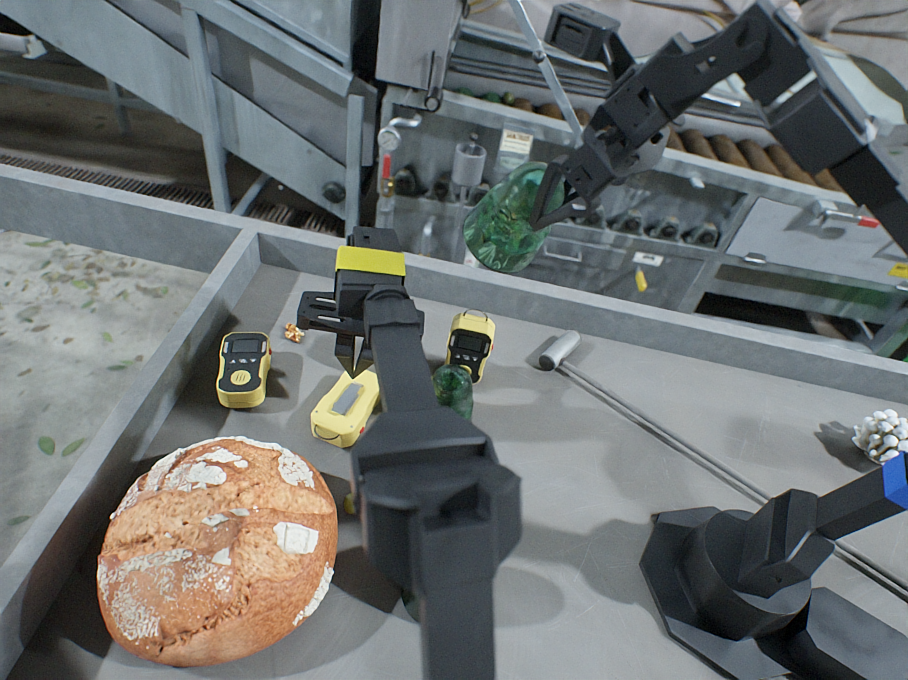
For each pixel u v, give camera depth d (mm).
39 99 2758
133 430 659
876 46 2689
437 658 305
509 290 964
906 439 846
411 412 402
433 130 1662
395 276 519
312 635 577
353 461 366
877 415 877
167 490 548
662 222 1764
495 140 1666
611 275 1900
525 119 1567
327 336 897
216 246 994
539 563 674
